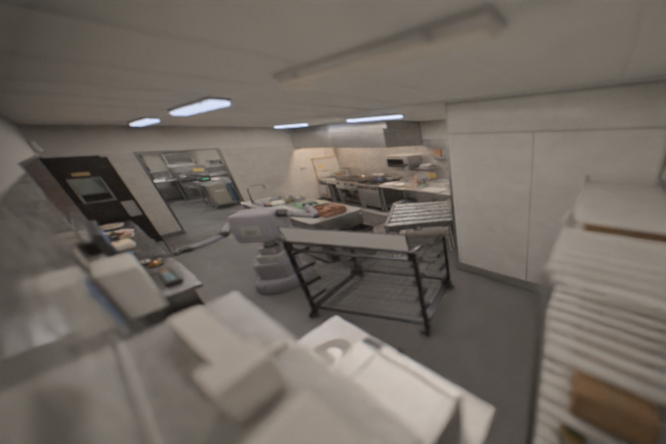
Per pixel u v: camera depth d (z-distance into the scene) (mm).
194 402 564
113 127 3748
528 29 714
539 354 686
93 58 848
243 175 5204
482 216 2583
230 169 5006
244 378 510
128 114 2464
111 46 750
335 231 1814
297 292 2707
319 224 3039
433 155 5105
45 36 669
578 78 1398
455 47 715
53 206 1398
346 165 6828
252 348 567
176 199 7339
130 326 1055
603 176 1843
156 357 685
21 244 584
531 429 855
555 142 1924
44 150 3312
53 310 498
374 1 544
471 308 2379
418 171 5503
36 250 649
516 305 2403
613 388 778
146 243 2489
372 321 2248
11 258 488
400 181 5599
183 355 689
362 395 569
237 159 5079
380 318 2150
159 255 1994
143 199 4100
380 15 603
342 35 719
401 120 4505
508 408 1505
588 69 1200
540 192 2149
